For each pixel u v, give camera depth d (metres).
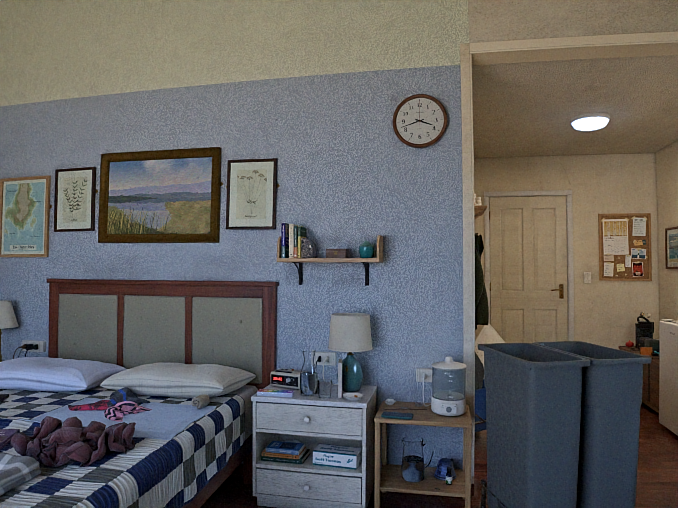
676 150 4.528
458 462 2.666
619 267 5.036
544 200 5.232
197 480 1.982
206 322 2.955
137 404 2.304
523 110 3.747
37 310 3.260
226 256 2.992
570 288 5.127
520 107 3.679
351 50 2.885
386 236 2.798
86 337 3.127
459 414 2.435
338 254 2.711
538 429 1.876
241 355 2.896
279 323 2.906
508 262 5.286
